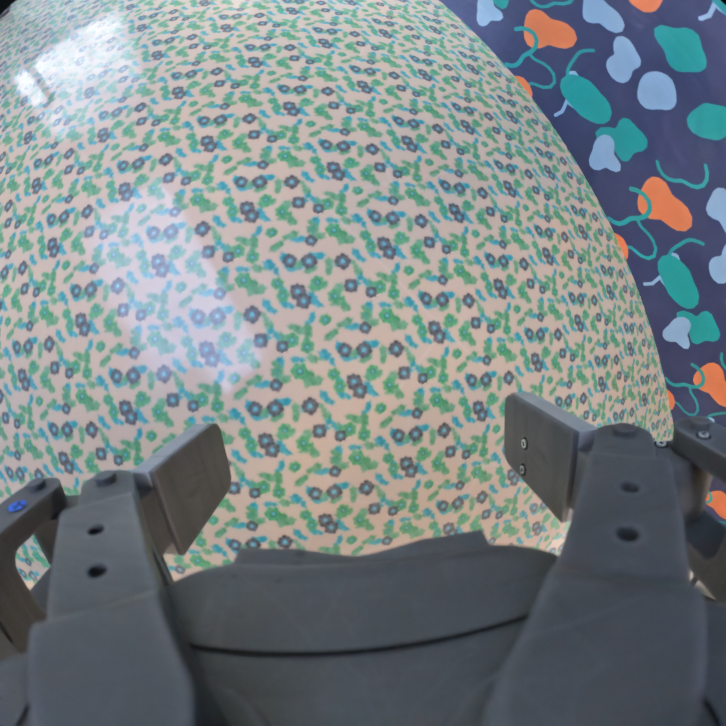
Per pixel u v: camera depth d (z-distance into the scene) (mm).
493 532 355
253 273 285
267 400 290
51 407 232
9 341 215
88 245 240
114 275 250
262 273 287
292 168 291
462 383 339
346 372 308
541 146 375
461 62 343
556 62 296
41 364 229
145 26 226
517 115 366
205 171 269
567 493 63
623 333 415
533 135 372
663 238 339
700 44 112
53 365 233
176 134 258
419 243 326
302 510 299
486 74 354
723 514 390
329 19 293
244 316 284
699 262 302
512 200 357
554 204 377
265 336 289
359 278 310
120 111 236
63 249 232
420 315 326
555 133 385
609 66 240
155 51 237
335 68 298
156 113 249
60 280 233
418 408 327
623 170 334
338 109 301
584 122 335
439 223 331
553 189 378
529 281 362
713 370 349
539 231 368
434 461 333
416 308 325
